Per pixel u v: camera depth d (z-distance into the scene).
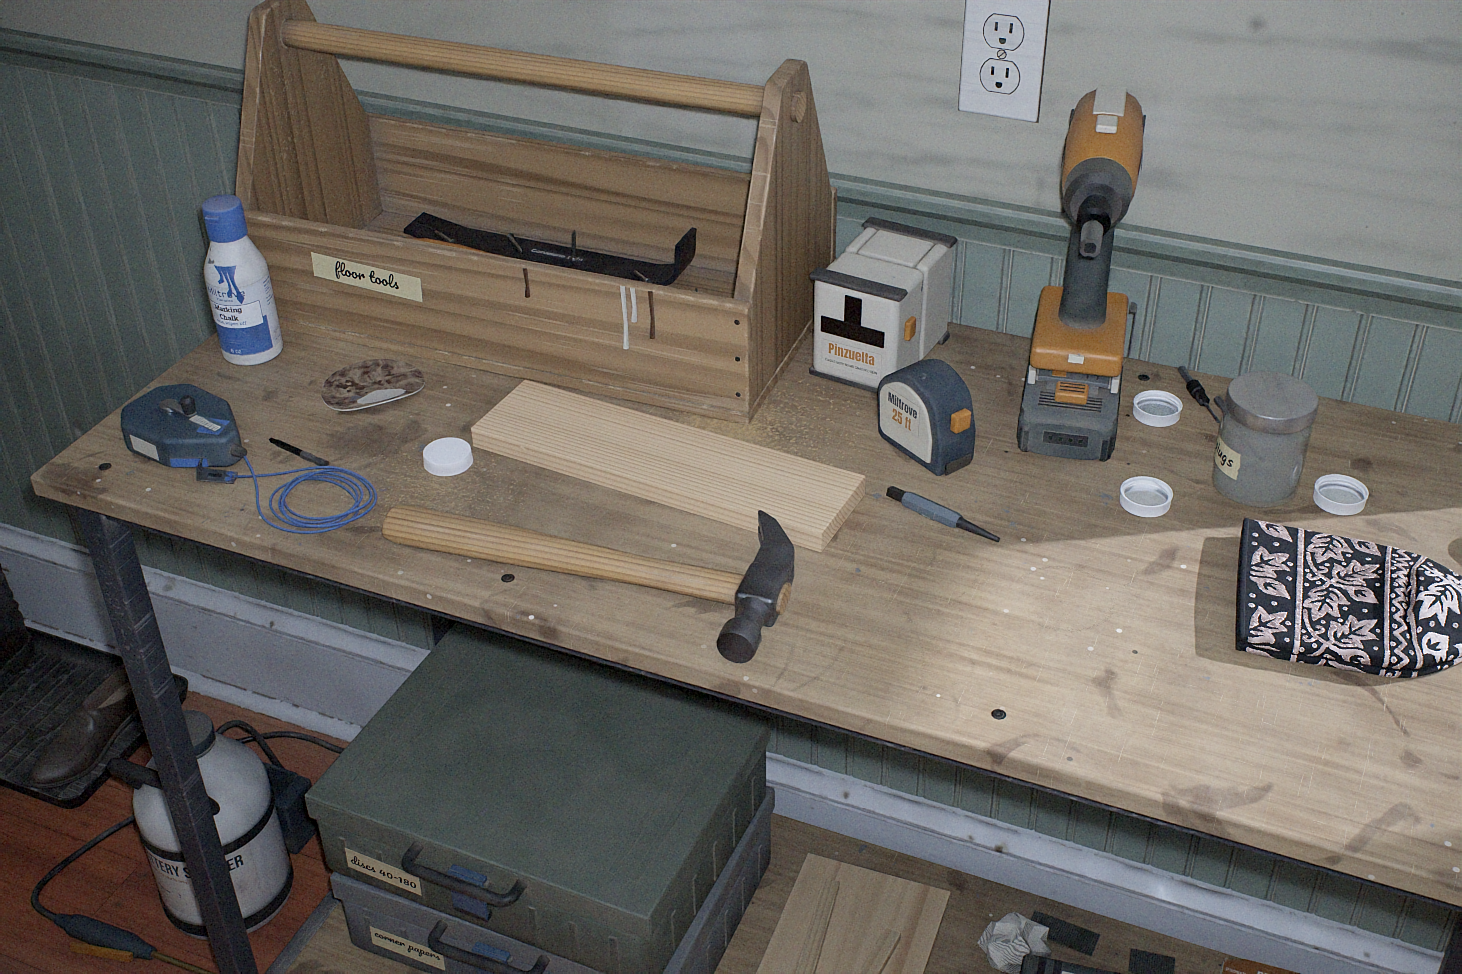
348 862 1.753
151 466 1.384
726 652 1.177
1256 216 1.411
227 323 1.478
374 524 1.316
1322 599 1.193
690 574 1.225
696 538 1.296
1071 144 1.294
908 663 1.178
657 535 1.299
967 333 1.533
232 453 1.370
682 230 1.596
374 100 1.702
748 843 1.830
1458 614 1.161
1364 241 1.385
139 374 2.113
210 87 1.787
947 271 1.476
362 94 1.710
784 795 2.036
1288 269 1.408
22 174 1.993
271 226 1.489
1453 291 1.364
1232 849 1.819
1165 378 1.467
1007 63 1.417
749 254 1.353
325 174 1.606
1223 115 1.374
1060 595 1.235
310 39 1.487
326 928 1.885
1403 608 1.172
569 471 1.361
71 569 2.376
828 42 1.479
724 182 1.548
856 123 1.513
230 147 1.834
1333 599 1.192
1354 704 1.139
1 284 2.123
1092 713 1.136
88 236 2.007
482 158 1.634
